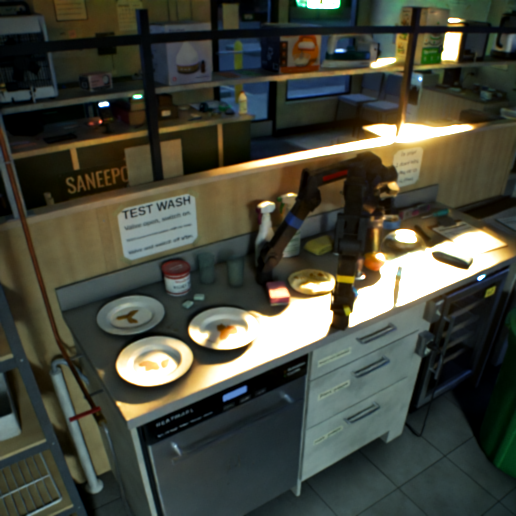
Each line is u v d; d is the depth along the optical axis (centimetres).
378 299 183.8
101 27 487.0
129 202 168.6
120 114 379.1
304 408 188.1
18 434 141.8
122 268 179.6
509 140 279.5
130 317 169.8
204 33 159.5
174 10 518.2
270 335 164.7
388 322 187.5
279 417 177.6
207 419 154.8
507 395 217.2
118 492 221.0
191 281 190.6
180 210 181.7
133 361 151.6
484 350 268.0
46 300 166.1
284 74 188.3
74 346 185.4
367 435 227.1
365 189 153.6
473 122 307.0
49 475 169.9
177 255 188.8
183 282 179.8
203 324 166.8
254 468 185.7
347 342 178.5
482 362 271.9
